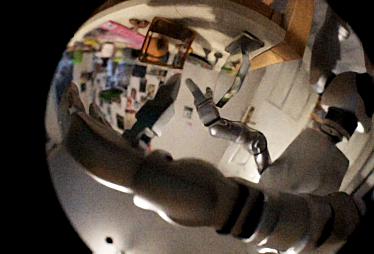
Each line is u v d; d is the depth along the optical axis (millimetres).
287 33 68
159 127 81
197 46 229
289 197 54
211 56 303
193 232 786
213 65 461
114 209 529
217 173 64
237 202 58
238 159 1038
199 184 53
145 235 506
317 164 107
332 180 78
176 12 70
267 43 102
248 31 92
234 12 60
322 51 104
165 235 623
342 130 85
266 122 819
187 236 713
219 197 58
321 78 141
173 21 97
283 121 815
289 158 193
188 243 632
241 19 70
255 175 1224
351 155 570
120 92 572
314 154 123
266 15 72
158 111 73
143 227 579
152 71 672
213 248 642
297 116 792
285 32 67
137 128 63
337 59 81
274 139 917
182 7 59
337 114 95
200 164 62
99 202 440
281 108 752
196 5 55
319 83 155
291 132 881
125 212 598
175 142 1059
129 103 795
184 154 1149
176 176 50
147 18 74
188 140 1047
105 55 159
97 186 565
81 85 428
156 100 75
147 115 69
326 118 129
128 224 500
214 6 55
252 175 1214
